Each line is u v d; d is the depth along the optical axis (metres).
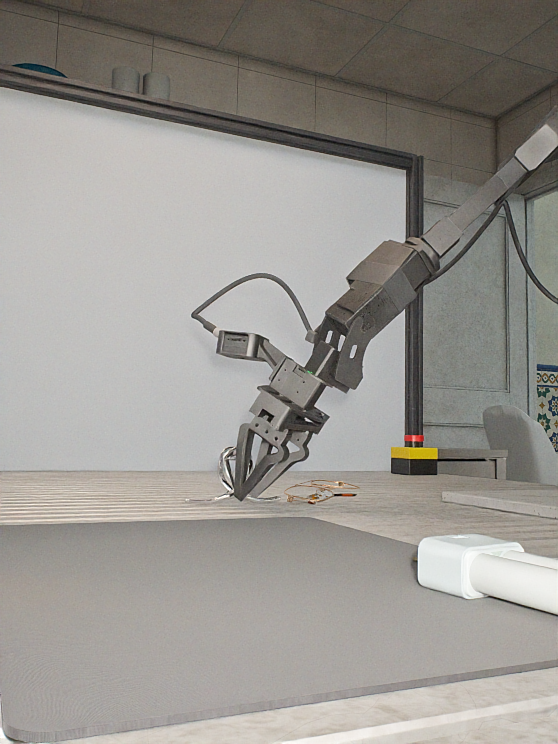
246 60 3.213
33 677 0.197
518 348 3.432
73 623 0.253
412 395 1.509
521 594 0.281
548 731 0.175
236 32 3.019
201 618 0.264
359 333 0.683
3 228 1.225
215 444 1.351
